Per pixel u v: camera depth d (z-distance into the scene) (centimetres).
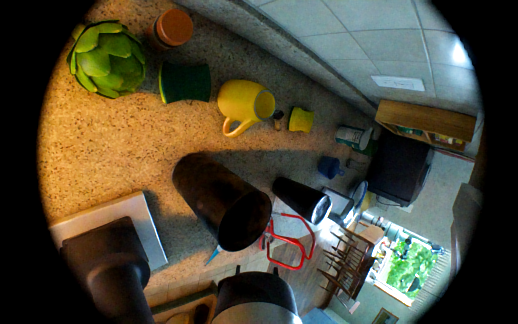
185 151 40.6
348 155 94.7
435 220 132.9
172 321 156.0
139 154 34.8
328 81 57.1
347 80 54.9
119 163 32.9
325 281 463.1
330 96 69.6
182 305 159.3
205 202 29.4
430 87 39.3
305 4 25.6
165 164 38.6
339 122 79.3
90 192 30.8
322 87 64.9
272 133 55.9
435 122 51.5
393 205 147.8
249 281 17.4
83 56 19.3
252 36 39.1
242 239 32.6
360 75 47.6
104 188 32.3
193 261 50.7
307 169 73.9
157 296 153.5
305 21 30.3
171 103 36.0
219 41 38.2
